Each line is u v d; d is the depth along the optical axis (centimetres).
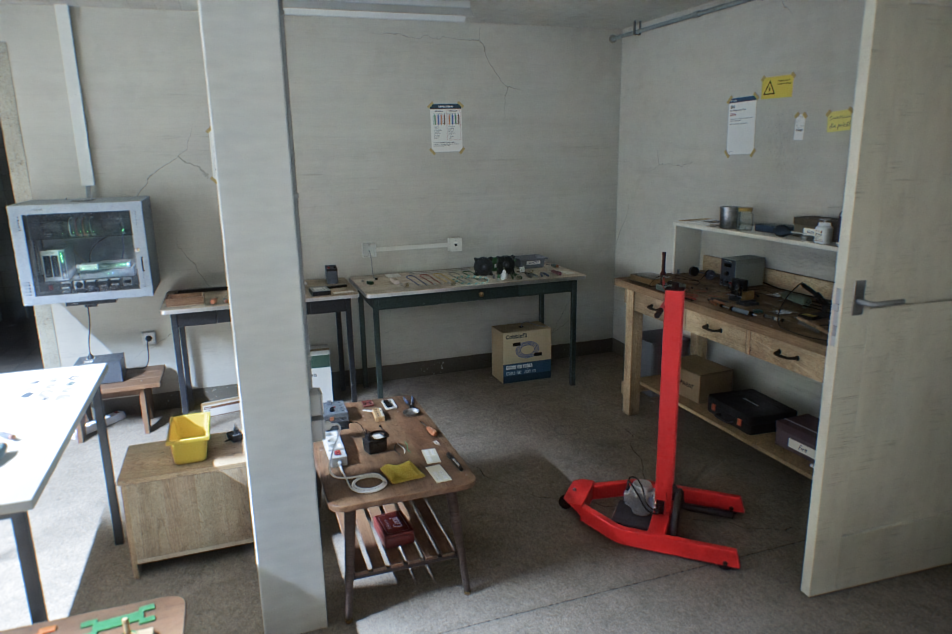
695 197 410.9
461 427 385.5
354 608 235.2
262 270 194.0
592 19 428.4
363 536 249.8
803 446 294.9
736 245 381.4
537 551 266.2
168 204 396.9
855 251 207.1
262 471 206.9
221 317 371.4
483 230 465.0
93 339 399.4
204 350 421.5
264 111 185.0
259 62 182.0
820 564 232.9
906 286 217.4
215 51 177.9
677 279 379.5
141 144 385.6
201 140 395.3
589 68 464.7
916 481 238.7
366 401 301.6
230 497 258.7
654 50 435.0
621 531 265.1
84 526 290.5
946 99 205.4
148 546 252.5
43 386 239.1
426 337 468.3
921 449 235.9
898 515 240.0
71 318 393.2
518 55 446.4
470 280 417.3
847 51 302.8
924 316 220.9
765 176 355.9
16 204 343.7
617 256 500.9
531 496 308.1
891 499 237.2
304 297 208.8
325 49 406.7
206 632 224.9
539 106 458.8
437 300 405.4
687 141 412.9
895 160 205.1
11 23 353.7
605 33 463.0
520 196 468.5
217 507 257.9
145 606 167.9
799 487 311.4
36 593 168.8
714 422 335.6
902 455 233.9
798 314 292.5
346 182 427.7
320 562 219.9
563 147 471.1
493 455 349.8
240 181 186.9
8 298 664.0
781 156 344.4
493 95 446.7
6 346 568.7
